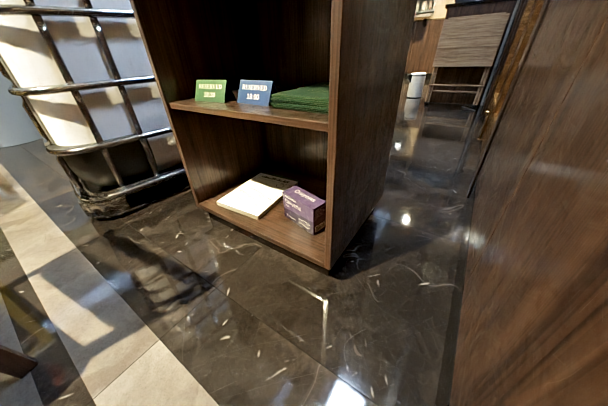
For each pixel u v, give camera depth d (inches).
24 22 28.02
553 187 10.78
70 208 45.06
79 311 26.42
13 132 80.85
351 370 20.33
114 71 34.53
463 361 15.12
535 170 13.74
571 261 7.76
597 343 5.75
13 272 31.87
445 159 55.33
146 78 36.96
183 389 19.77
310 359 21.21
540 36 25.57
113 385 20.26
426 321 23.57
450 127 75.33
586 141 9.30
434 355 20.99
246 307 25.83
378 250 31.99
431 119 84.05
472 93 97.93
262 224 32.37
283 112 22.03
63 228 39.75
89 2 30.60
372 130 24.65
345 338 22.58
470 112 89.44
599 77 9.96
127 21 34.16
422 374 19.84
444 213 38.12
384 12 18.87
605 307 5.86
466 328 16.85
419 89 114.86
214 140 36.82
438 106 100.09
